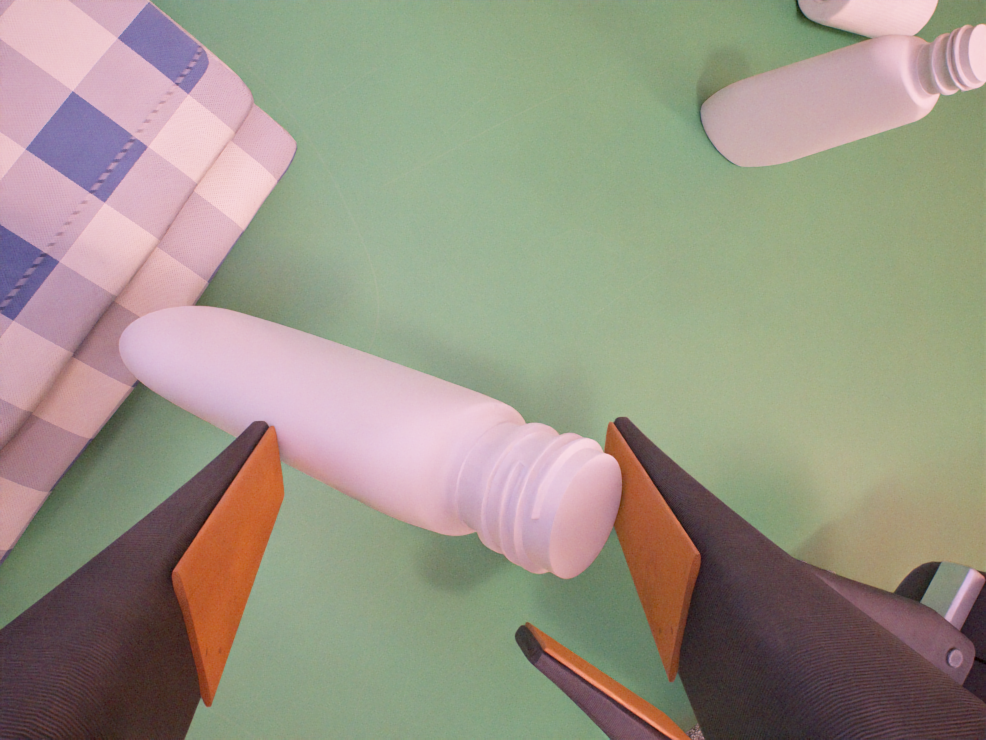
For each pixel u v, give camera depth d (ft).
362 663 0.945
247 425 0.393
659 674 1.227
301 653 0.901
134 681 0.204
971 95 1.493
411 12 0.871
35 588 0.743
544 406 1.039
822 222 1.295
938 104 1.436
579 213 1.029
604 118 1.031
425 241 0.917
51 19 0.565
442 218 0.925
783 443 1.314
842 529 1.440
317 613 0.905
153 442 0.786
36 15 0.559
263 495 0.344
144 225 0.621
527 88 0.963
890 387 1.464
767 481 1.305
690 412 1.186
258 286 0.822
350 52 0.840
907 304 1.459
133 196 0.613
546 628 1.091
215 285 0.798
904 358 1.477
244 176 0.700
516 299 0.995
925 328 1.503
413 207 0.904
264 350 0.432
